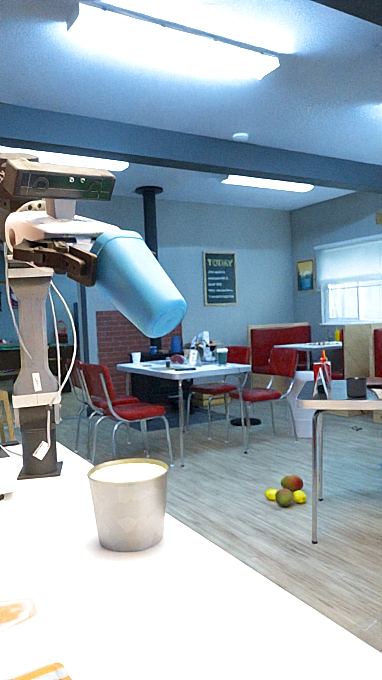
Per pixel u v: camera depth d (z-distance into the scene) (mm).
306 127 4390
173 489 3578
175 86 3503
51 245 548
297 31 2879
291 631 469
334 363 7373
